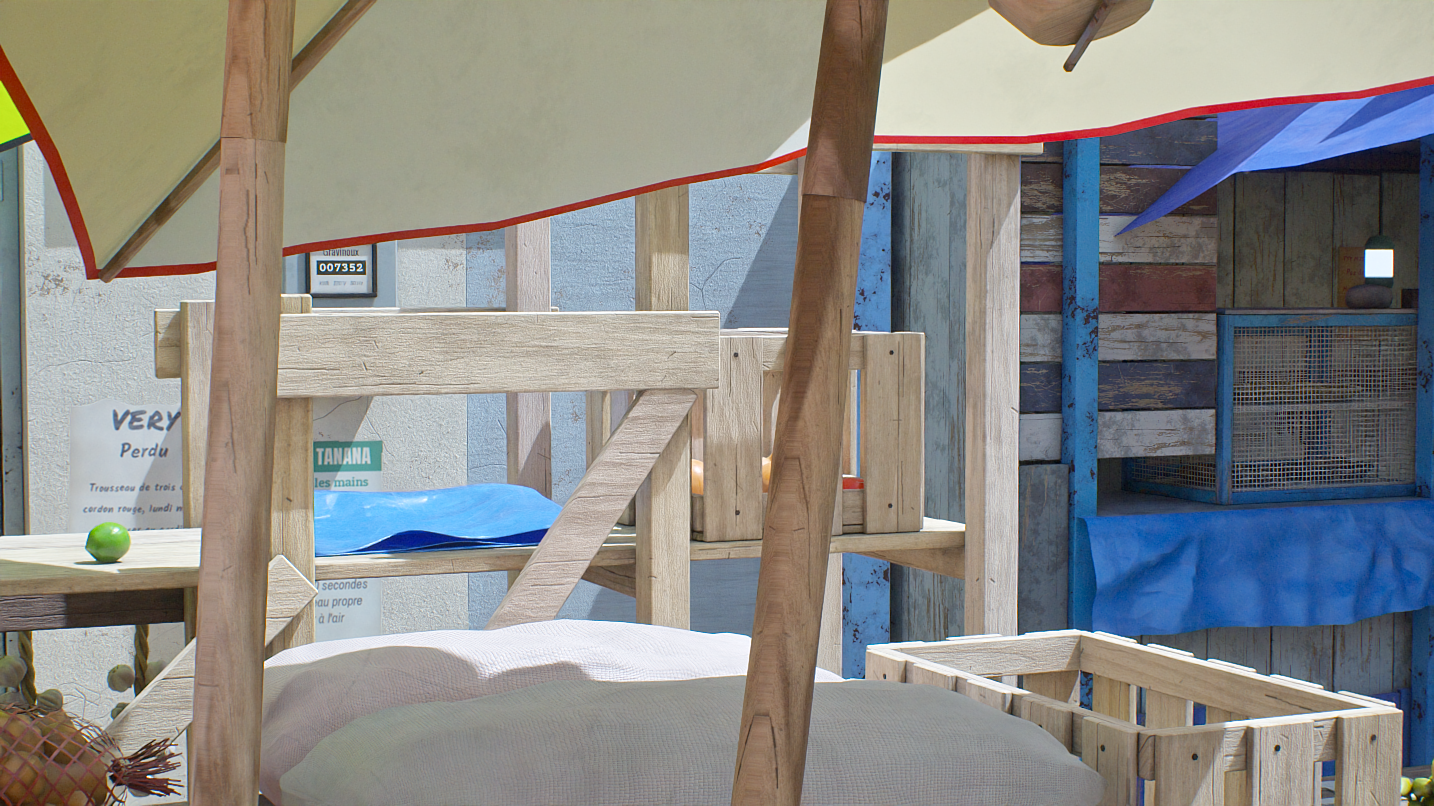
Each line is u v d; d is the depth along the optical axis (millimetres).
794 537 1508
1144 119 2163
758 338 2712
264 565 1374
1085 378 4917
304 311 2421
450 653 2157
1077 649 2587
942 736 1899
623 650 2261
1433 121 4304
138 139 1750
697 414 3108
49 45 1544
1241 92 2168
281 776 1992
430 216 2043
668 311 2569
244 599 1362
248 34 1351
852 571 4720
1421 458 5347
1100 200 4987
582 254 4917
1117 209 5006
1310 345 5726
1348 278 7155
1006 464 2777
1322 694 2199
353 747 1882
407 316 2445
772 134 2095
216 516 1361
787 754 1508
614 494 2552
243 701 1363
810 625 1513
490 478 4859
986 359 2759
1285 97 2187
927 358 5156
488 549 2633
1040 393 4950
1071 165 4903
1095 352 4924
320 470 4706
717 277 5047
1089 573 4946
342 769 1864
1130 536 4912
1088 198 4897
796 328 1518
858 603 4728
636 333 2552
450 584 4835
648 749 1803
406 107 1939
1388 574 5153
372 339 2430
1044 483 4913
